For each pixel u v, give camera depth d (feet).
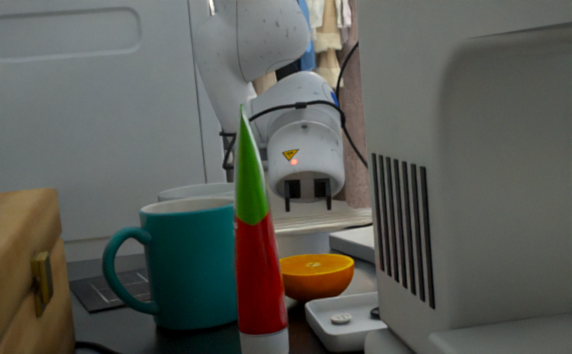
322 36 11.778
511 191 1.051
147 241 2.062
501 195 1.049
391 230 1.259
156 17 3.477
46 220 1.727
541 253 1.067
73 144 3.467
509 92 1.020
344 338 1.793
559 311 1.081
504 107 1.030
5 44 3.393
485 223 1.049
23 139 3.429
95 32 3.453
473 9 0.872
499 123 1.036
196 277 2.043
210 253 2.047
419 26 1.044
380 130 1.269
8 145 3.420
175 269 2.042
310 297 2.174
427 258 1.103
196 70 3.531
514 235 1.058
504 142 1.042
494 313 1.064
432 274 1.095
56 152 3.458
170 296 2.060
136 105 3.499
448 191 1.040
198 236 2.032
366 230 2.917
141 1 3.459
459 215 1.041
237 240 1.775
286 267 2.239
